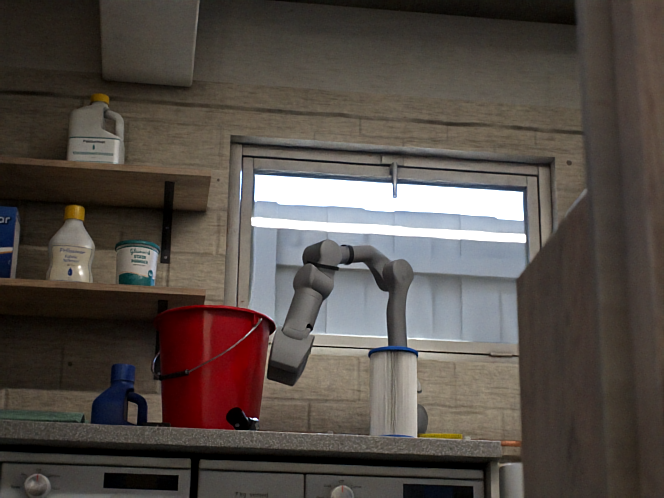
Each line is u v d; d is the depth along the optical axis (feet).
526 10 12.966
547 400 3.587
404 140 12.558
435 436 9.872
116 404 10.742
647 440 2.690
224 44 12.621
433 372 11.867
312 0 12.834
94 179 11.400
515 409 11.861
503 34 13.073
